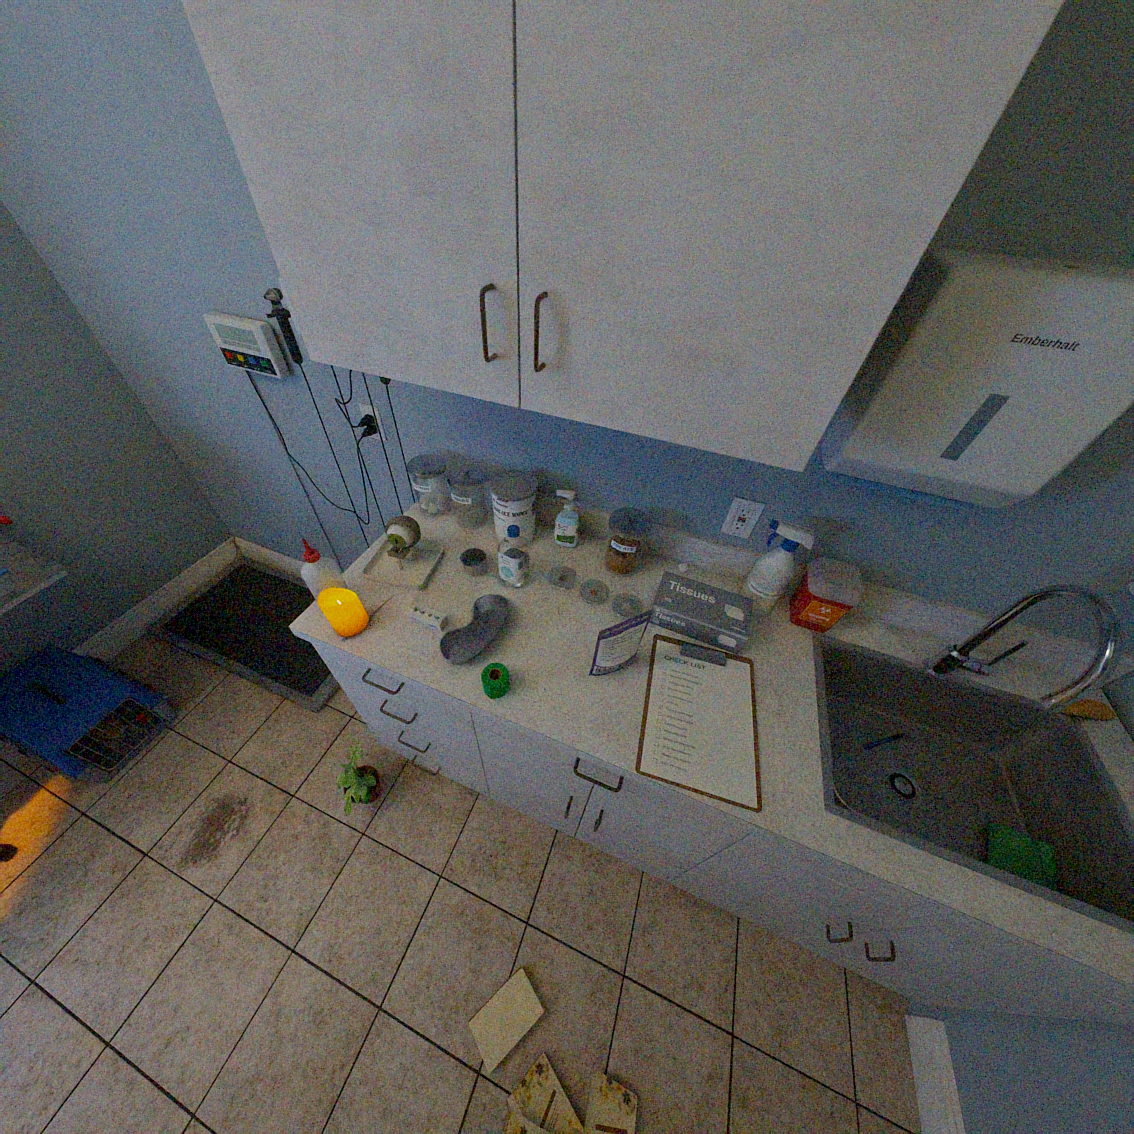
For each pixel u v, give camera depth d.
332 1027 1.128
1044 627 0.922
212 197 0.991
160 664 1.850
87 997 1.148
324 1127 1.016
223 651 1.854
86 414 1.564
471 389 0.716
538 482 1.193
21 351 1.374
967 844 0.874
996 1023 0.968
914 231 0.407
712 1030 1.152
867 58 0.353
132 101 0.912
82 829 1.415
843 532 0.952
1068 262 0.564
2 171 1.179
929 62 0.343
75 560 1.656
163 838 1.407
